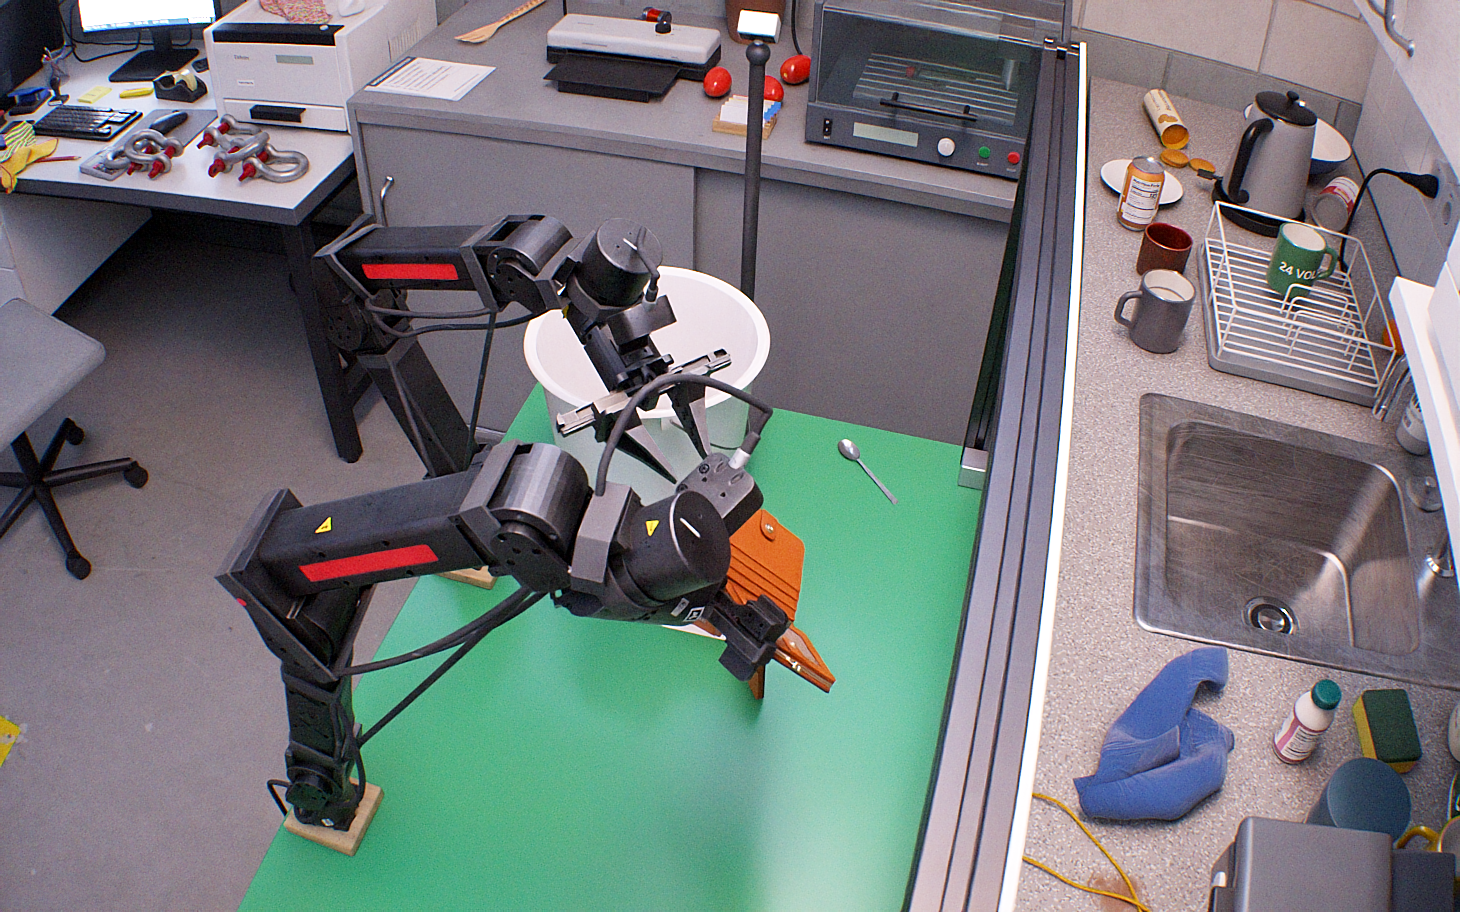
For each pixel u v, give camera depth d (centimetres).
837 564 140.8
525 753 119.6
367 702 123.1
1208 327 156.1
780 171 193.7
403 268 106.9
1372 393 149.6
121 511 246.9
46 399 209.2
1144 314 151.3
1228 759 106.4
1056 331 75.6
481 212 218.0
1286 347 151.5
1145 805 98.9
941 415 224.6
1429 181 150.4
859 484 151.0
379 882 107.0
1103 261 170.6
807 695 126.6
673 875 109.9
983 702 55.0
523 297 101.1
